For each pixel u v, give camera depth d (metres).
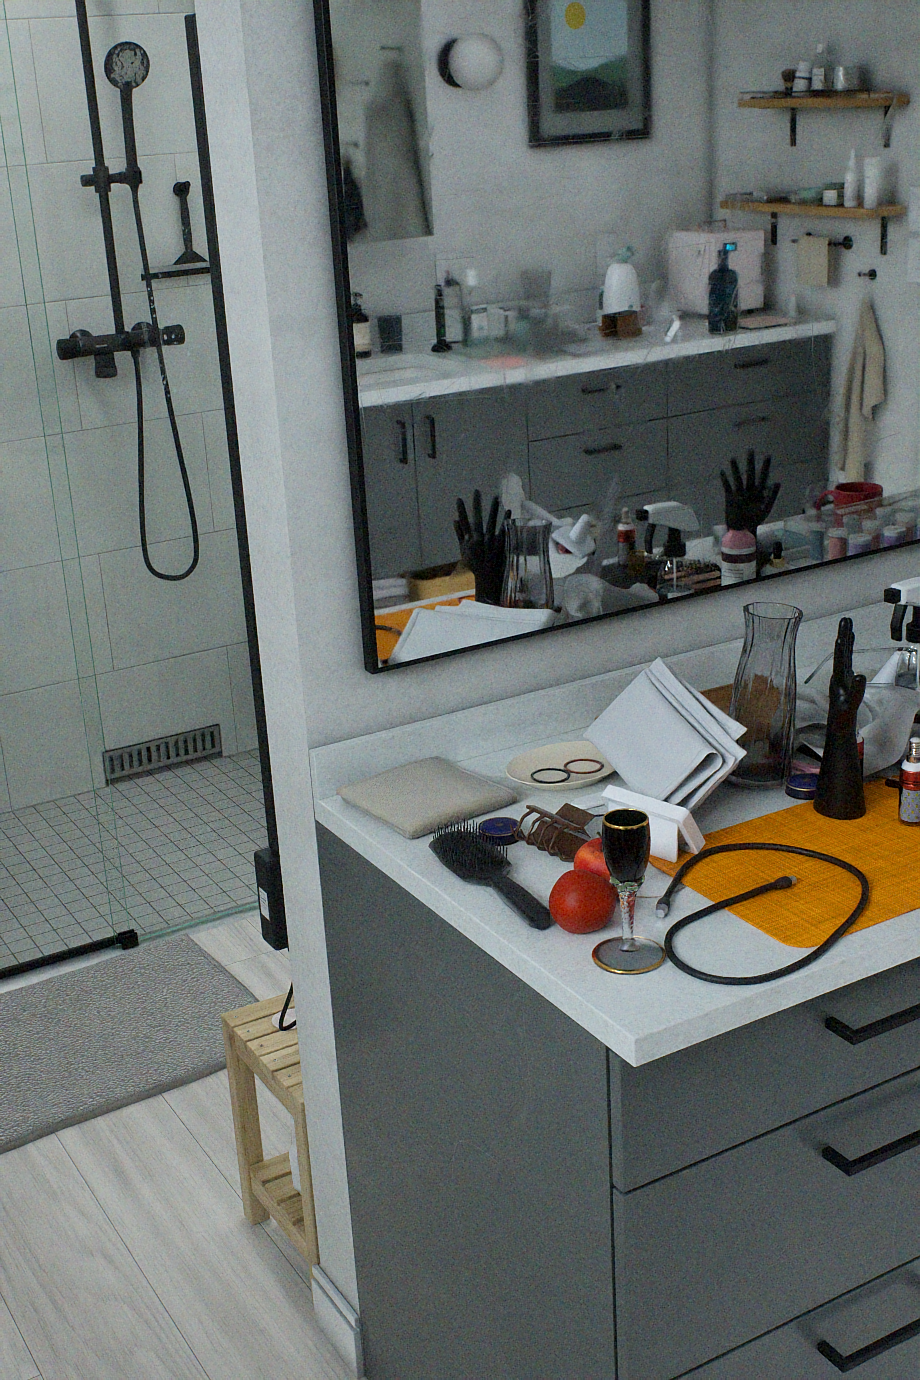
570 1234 1.676
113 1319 2.448
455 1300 1.973
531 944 1.652
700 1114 1.590
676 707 1.957
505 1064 1.719
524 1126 1.713
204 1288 2.500
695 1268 1.646
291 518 1.903
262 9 1.729
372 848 1.894
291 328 1.840
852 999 1.654
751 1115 1.626
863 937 1.630
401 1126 2.000
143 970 3.375
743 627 2.287
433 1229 1.984
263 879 2.250
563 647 2.144
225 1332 2.410
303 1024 2.220
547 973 1.599
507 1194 1.784
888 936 1.629
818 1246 1.733
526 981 1.639
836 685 1.818
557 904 1.652
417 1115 1.950
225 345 2.012
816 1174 1.700
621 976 1.585
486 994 1.722
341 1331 2.322
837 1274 1.761
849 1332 1.799
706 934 1.652
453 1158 1.887
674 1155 1.588
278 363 1.844
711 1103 1.594
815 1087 1.662
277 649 2.011
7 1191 2.744
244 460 1.971
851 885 1.727
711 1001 1.535
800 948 1.617
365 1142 2.116
